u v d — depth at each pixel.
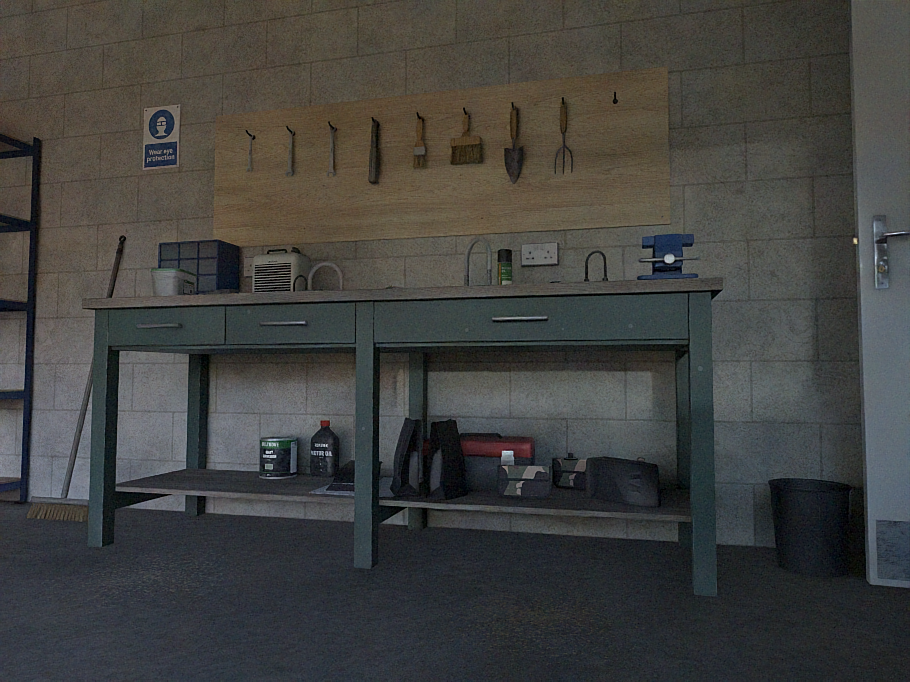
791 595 1.871
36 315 3.280
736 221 2.482
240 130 3.028
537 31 2.714
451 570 2.107
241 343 2.281
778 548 2.142
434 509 2.716
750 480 2.422
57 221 3.278
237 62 3.066
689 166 2.535
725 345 2.468
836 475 2.352
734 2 2.526
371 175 2.788
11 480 3.138
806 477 2.376
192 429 2.936
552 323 2.015
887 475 1.936
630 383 2.547
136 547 2.382
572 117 2.646
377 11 2.901
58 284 3.256
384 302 2.156
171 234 3.107
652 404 2.523
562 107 2.616
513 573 2.076
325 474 2.679
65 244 3.258
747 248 2.467
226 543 2.440
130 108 3.204
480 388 2.694
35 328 3.277
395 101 2.842
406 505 2.167
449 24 2.813
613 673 1.381
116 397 2.459
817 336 2.392
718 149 2.512
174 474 2.745
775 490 2.137
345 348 2.306
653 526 2.498
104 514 2.396
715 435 2.460
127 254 3.163
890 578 1.919
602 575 2.056
